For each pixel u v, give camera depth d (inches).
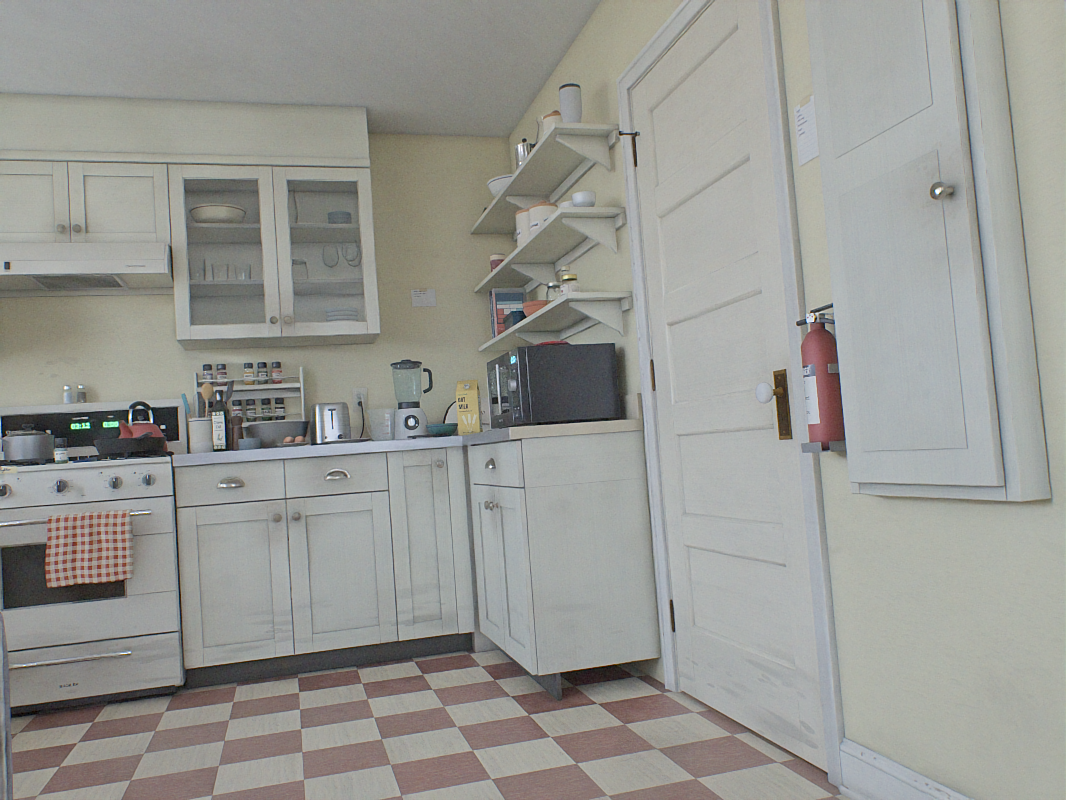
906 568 68.65
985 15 56.58
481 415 149.53
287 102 150.16
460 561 141.11
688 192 101.16
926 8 58.84
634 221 115.11
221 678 132.61
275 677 134.46
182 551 129.54
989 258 55.80
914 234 61.03
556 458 113.62
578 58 133.73
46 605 122.41
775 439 86.09
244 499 132.53
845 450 72.94
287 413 155.99
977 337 56.11
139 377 152.29
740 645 95.53
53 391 148.34
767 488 88.98
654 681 116.78
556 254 141.69
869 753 73.92
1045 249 54.68
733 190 92.26
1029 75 55.12
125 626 125.06
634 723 99.98
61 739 110.11
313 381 160.54
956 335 57.84
